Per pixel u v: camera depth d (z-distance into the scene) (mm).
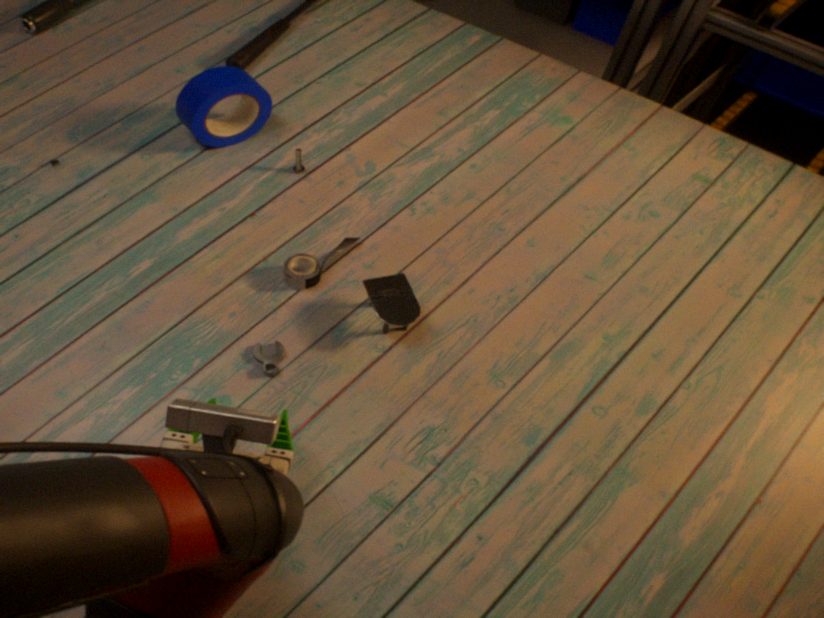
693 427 859
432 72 1189
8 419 857
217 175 1063
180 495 410
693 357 909
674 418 865
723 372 898
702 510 805
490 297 954
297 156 1035
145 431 851
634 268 981
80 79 1174
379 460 834
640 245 1002
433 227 1015
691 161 1089
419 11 1277
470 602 753
